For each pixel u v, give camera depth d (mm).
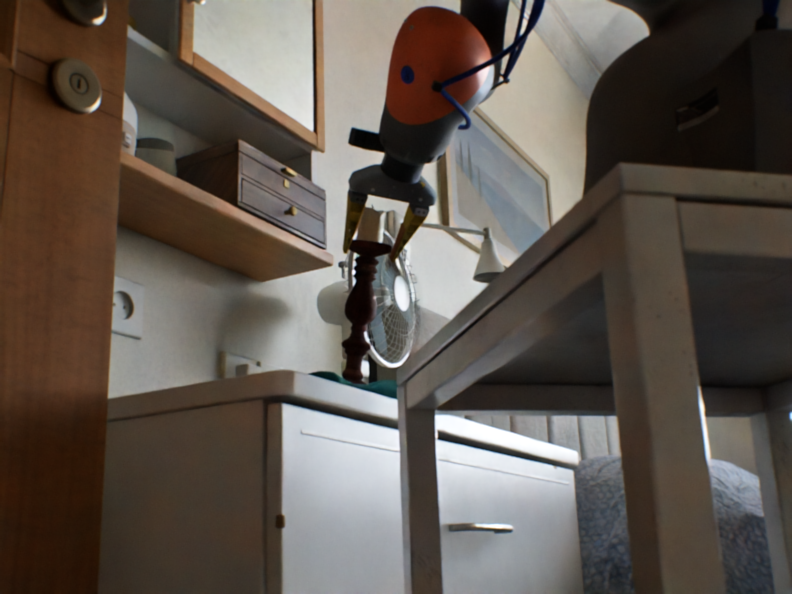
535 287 532
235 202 1322
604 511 1575
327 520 849
